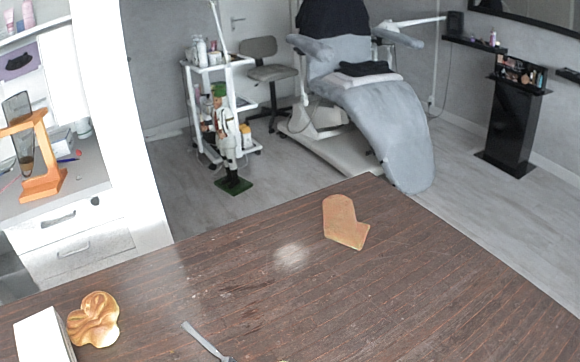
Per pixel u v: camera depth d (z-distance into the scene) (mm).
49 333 538
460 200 2304
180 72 3358
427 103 3673
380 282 774
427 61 3457
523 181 2461
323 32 2522
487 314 658
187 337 662
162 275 816
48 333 538
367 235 914
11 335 603
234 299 752
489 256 806
